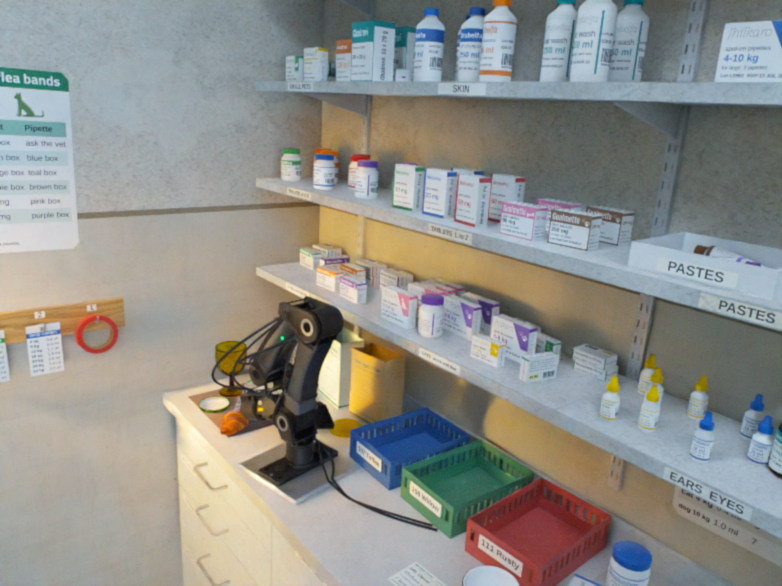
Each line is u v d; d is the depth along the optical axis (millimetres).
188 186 1709
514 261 1389
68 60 1456
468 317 1329
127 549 1872
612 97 878
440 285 1466
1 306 1498
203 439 1588
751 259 951
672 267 875
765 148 963
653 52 1080
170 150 1654
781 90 713
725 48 798
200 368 1872
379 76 1373
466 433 1529
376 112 1702
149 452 1837
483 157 1420
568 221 1042
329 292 1625
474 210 1180
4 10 1356
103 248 1611
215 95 1692
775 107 931
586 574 1181
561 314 1308
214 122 1709
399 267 1713
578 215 1027
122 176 1596
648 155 1113
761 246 938
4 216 1454
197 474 1618
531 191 1327
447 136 1501
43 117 1452
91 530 1785
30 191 1474
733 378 1047
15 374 1555
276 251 1933
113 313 1654
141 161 1615
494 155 1394
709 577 1112
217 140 1727
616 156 1162
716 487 841
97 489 1766
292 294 2010
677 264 869
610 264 940
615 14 942
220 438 1583
